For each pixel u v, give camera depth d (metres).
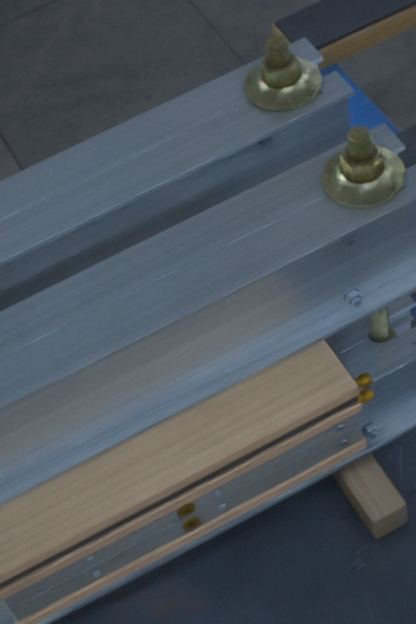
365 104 1.697
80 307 1.043
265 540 1.314
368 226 1.051
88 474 1.089
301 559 1.295
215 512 1.136
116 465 1.090
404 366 1.225
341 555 1.290
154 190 1.114
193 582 1.299
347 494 1.312
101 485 1.080
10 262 1.117
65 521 1.065
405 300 1.268
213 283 1.035
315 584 1.276
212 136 1.136
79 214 1.106
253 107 1.150
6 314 1.052
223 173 1.162
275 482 1.148
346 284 1.120
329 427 1.120
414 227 1.108
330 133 1.191
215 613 1.275
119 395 1.080
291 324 1.123
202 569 1.306
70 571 1.095
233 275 1.037
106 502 1.069
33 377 1.008
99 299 1.045
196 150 1.129
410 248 1.126
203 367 1.107
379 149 1.053
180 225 1.079
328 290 1.114
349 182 1.061
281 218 1.066
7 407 0.999
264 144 1.146
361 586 1.266
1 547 1.060
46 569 1.070
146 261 1.061
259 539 1.316
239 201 1.084
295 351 1.125
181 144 1.137
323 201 1.069
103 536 1.080
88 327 1.029
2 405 0.997
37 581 1.076
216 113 1.153
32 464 1.091
